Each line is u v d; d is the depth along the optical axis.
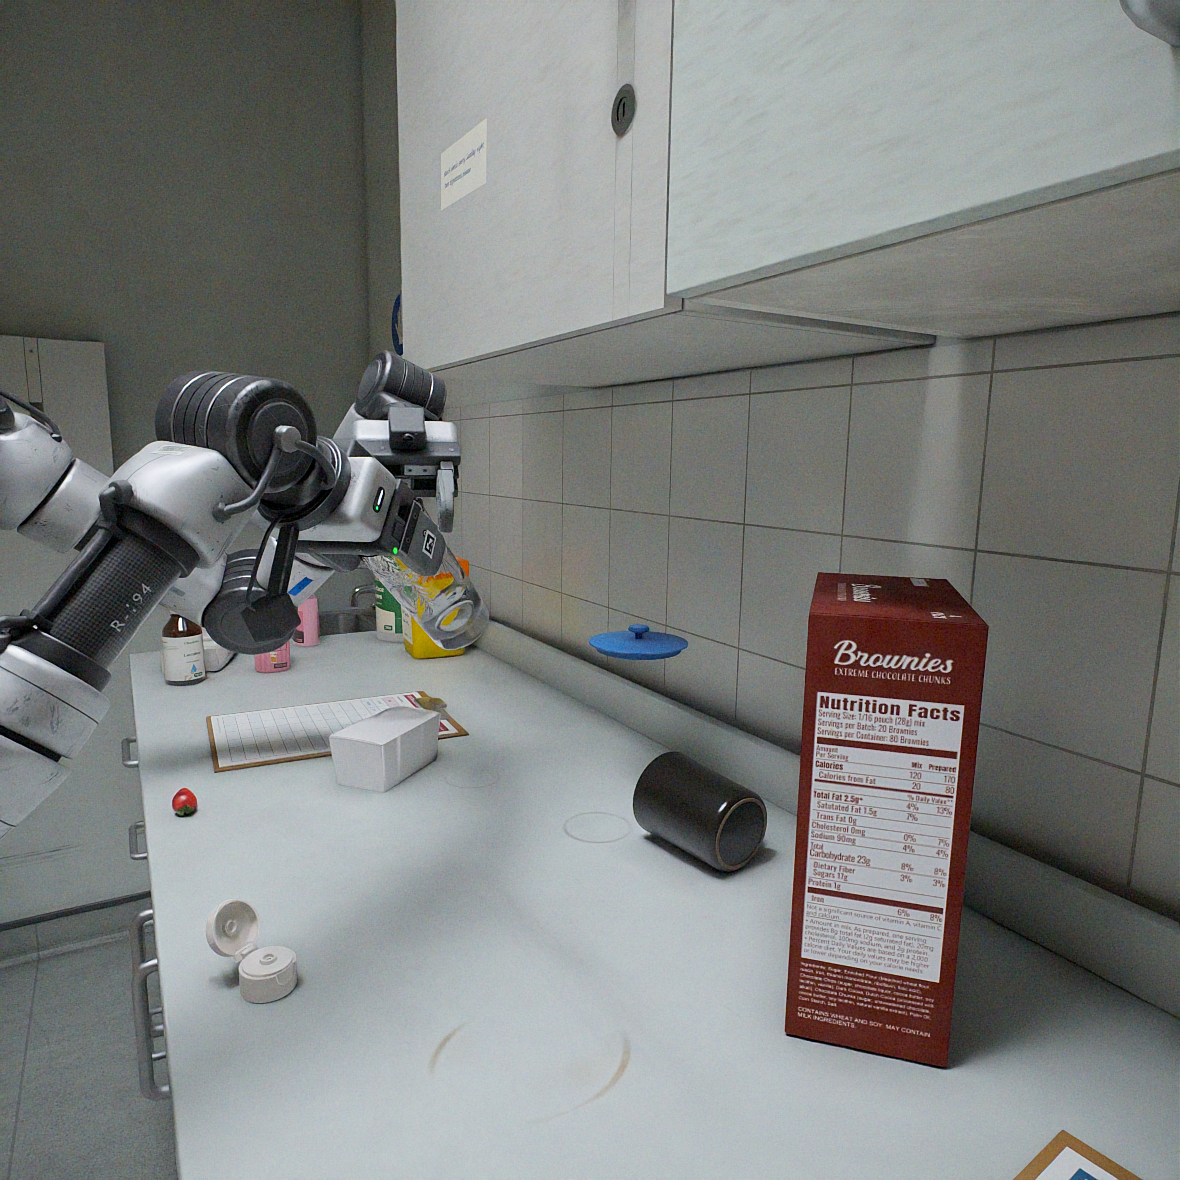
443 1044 0.522
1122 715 0.606
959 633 0.465
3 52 1.780
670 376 1.046
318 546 0.592
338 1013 0.550
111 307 1.947
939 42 0.355
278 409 0.481
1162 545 0.575
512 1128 0.458
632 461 1.151
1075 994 0.581
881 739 0.487
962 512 0.709
